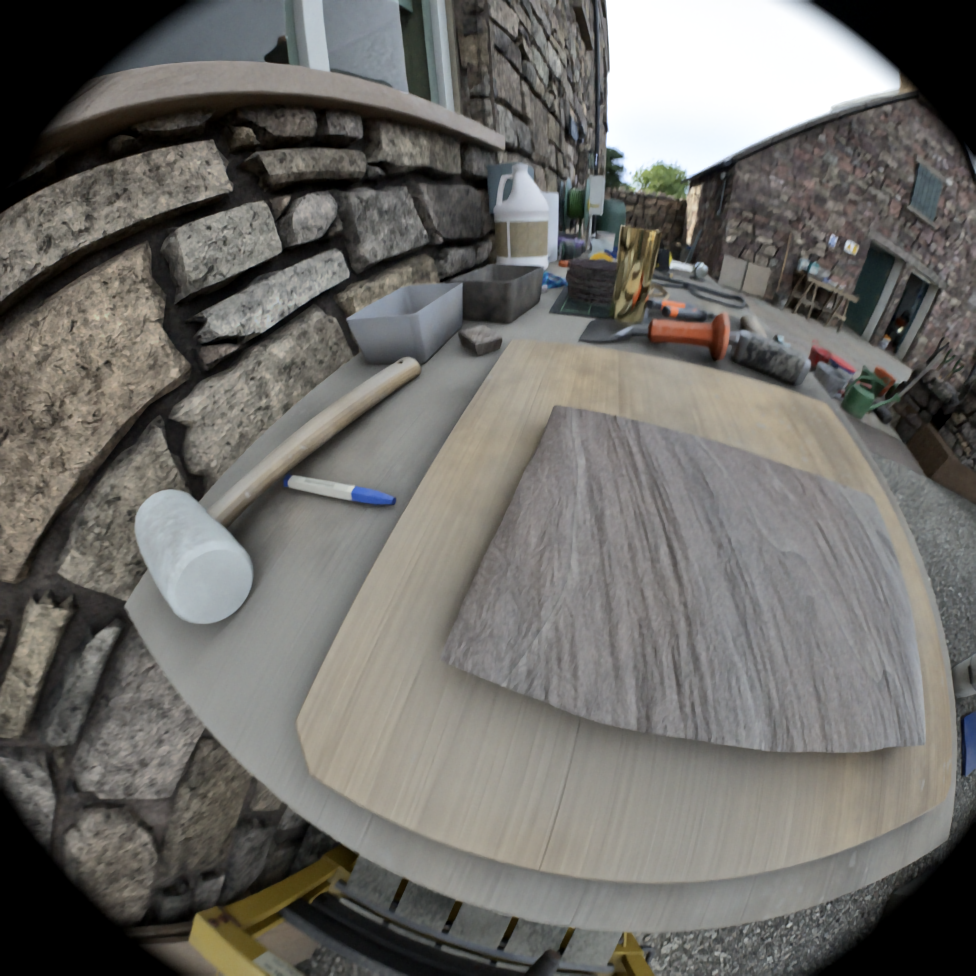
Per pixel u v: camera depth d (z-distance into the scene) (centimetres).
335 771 9.4
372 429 27.8
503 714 11.2
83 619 14.9
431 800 8.8
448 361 36.2
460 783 9.4
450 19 28.4
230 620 15.6
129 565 20.3
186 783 22.5
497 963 17.7
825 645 9.1
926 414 110.2
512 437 22.9
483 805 8.7
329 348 45.2
